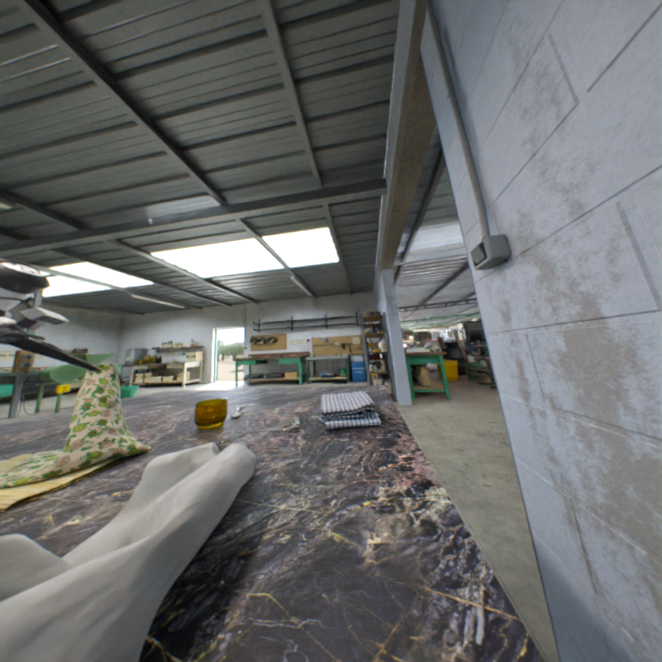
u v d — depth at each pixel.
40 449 0.451
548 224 0.341
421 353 2.870
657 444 0.240
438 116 0.687
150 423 0.599
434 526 0.210
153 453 0.405
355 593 0.156
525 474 0.463
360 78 1.180
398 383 2.619
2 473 0.346
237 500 0.262
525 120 0.362
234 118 1.343
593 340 0.293
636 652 0.283
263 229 2.543
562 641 0.411
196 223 2.091
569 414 0.344
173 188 1.861
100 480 0.321
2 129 1.331
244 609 0.149
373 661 0.121
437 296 7.011
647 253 0.230
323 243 2.953
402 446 0.384
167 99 1.226
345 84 1.203
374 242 2.998
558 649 0.427
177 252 2.974
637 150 0.227
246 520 0.229
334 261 3.563
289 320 5.421
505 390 0.501
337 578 0.166
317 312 5.597
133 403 0.893
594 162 0.268
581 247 0.294
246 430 0.505
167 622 0.144
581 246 0.294
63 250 2.727
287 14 0.957
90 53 1.029
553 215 0.331
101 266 3.108
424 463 0.325
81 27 0.948
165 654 0.128
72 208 2.030
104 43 0.999
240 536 0.209
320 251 3.182
